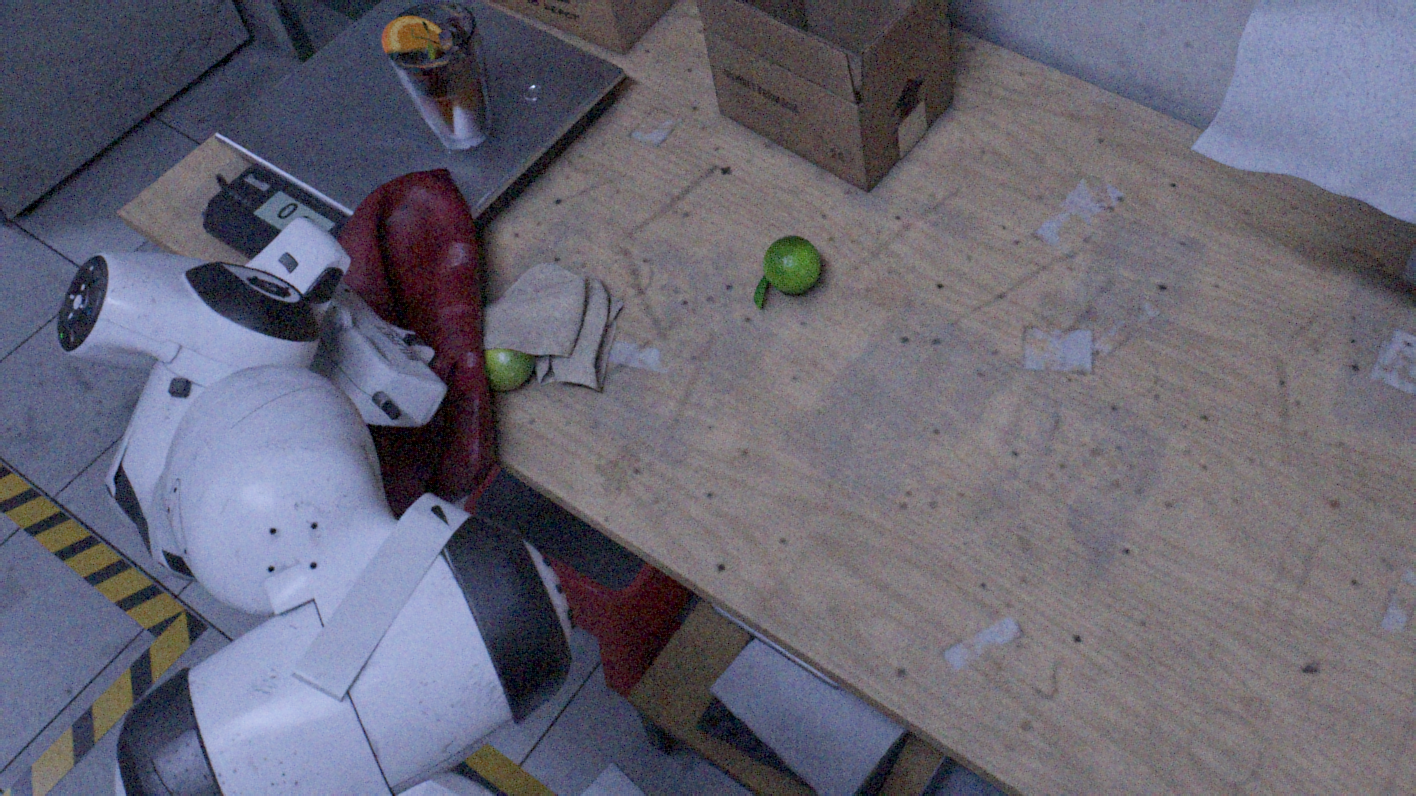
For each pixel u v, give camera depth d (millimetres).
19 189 2697
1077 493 1337
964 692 1217
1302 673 1217
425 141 1601
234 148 1609
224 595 768
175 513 795
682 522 1333
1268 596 1263
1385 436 1365
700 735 1900
